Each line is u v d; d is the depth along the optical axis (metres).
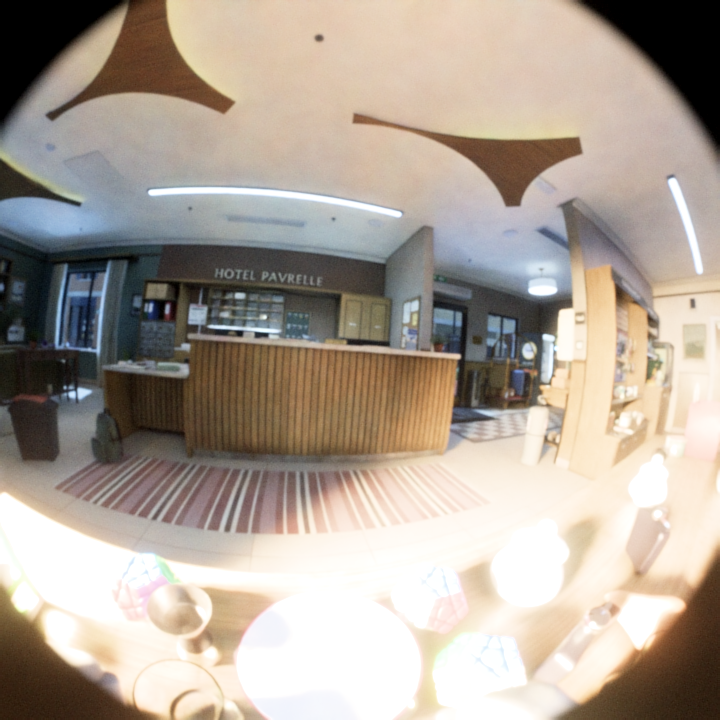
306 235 3.750
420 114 1.319
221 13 0.425
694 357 1.777
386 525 1.279
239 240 3.907
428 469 2.071
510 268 4.078
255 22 0.549
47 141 0.670
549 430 3.158
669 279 2.193
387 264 4.534
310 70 0.976
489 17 0.413
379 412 2.186
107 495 0.960
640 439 1.588
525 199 2.050
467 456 2.370
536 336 5.010
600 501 0.325
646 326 1.810
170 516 1.024
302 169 2.117
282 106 1.291
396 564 0.268
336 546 1.080
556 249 2.906
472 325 5.151
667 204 0.996
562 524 0.296
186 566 0.205
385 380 2.176
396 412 2.211
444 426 2.343
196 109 1.157
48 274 2.827
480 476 1.899
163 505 1.095
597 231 1.906
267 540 1.055
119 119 0.946
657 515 0.136
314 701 0.064
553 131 1.072
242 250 3.993
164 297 3.325
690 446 0.339
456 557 0.273
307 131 1.586
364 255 4.454
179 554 0.786
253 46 0.725
